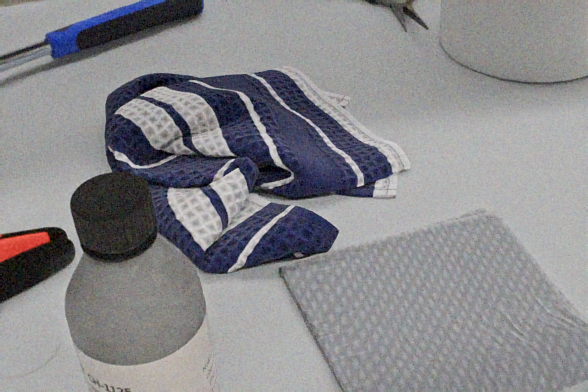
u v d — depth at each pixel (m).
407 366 0.422
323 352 0.439
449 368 0.418
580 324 0.431
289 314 0.468
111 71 0.713
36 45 0.714
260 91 0.632
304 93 0.649
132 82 0.621
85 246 0.319
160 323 0.324
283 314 0.468
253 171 0.520
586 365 0.413
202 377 0.357
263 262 0.492
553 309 0.447
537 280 0.467
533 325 0.438
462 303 0.459
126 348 0.323
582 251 0.497
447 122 0.621
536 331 0.432
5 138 0.635
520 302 0.455
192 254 0.490
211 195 0.504
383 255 0.492
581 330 0.427
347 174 0.552
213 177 0.525
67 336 0.461
